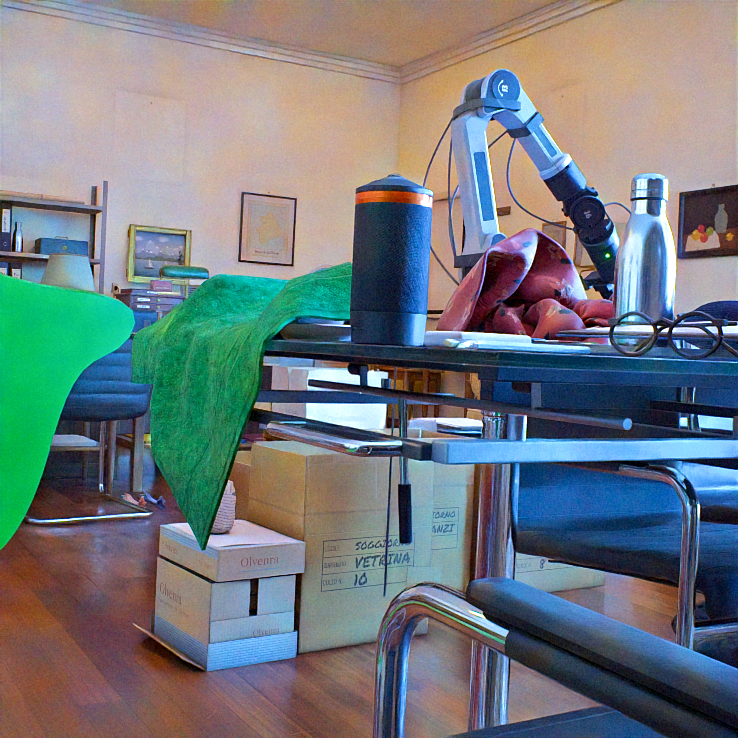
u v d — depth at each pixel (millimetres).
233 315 1152
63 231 7657
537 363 645
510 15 7399
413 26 7762
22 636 2427
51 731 1864
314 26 7878
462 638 2585
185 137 8096
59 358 518
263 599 2317
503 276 1434
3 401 502
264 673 2243
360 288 845
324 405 3194
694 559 1325
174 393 1117
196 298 1158
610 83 6707
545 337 1345
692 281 6037
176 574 2393
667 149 6245
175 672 2221
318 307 965
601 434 1320
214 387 1017
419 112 8792
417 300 844
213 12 7654
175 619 2390
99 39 7728
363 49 8433
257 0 7334
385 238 834
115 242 7855
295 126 8566
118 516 3948
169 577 2426
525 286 1464
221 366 1005
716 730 435
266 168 8452
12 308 493
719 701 427
